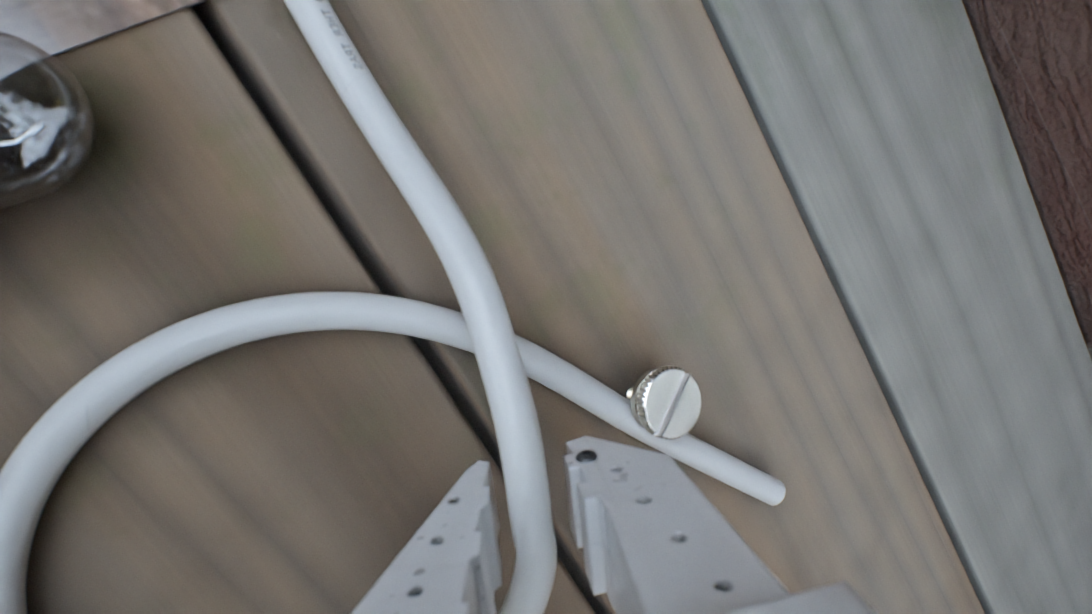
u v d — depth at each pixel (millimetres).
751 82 162
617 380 141
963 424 200
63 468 91
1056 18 202
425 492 120
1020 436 215
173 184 102
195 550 103
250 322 101
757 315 161
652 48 147
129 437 99
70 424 90
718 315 155
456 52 125
